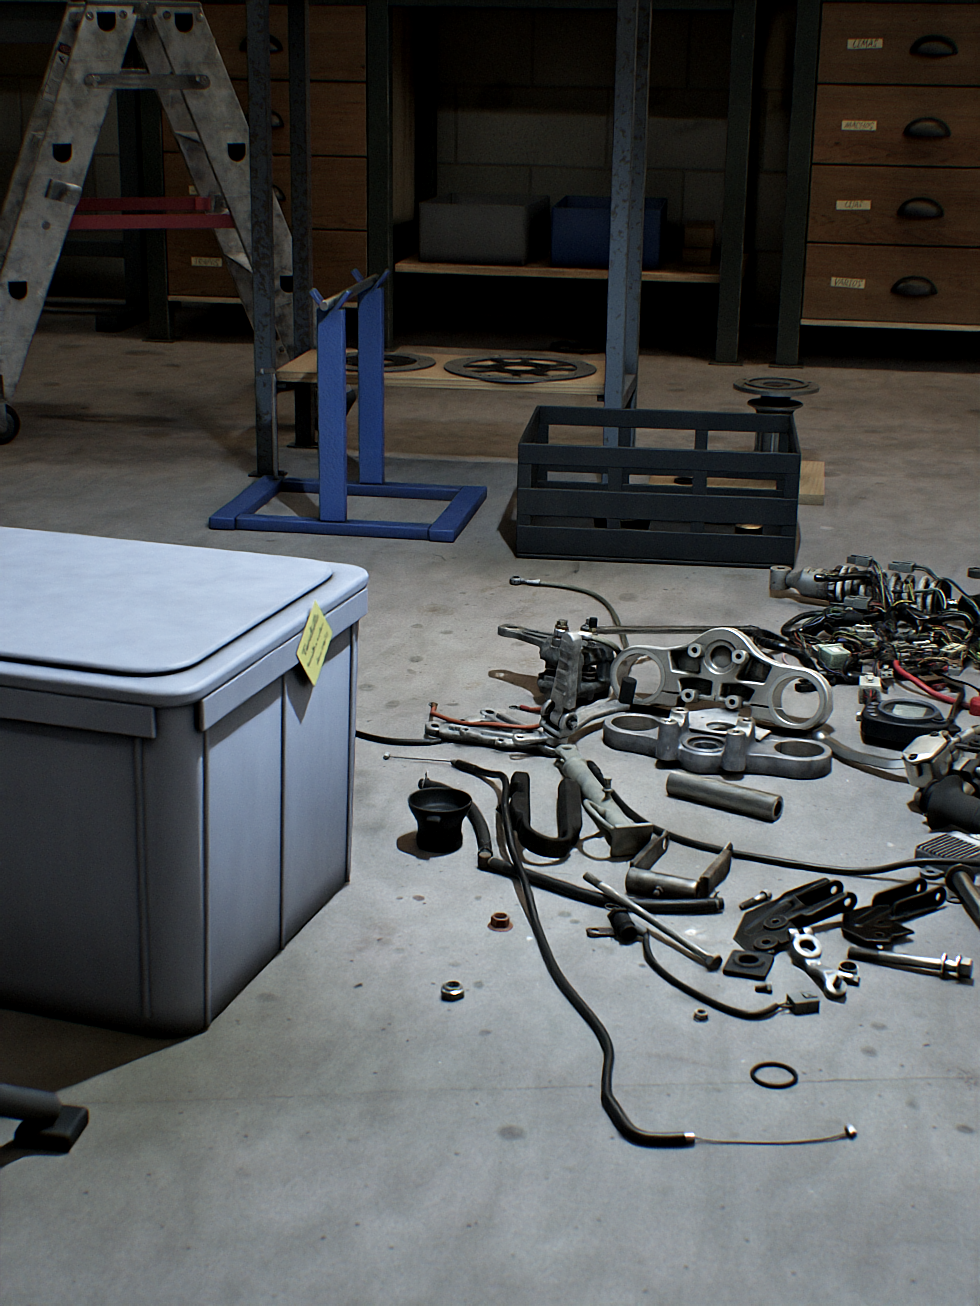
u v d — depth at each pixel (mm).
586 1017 1456
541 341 4726
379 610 2492
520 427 3678
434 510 3023
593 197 4807
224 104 3424
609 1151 1288
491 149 4964
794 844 1785
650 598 2565
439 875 1707
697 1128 1316
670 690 2100
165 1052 1404
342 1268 1161
